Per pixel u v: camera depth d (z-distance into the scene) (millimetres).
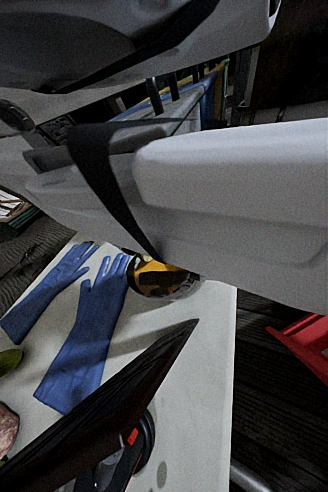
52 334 222
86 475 78
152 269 154
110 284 241
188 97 229
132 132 179
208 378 140
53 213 95
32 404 171
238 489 337
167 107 229
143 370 64
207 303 183
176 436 123
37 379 187
